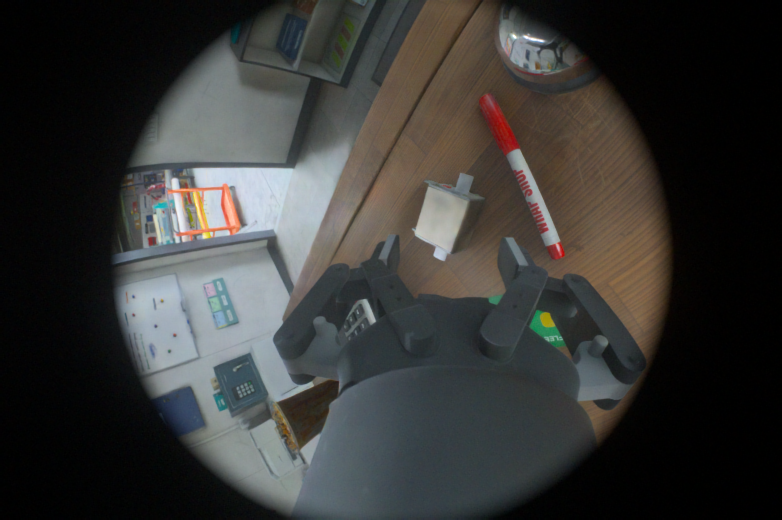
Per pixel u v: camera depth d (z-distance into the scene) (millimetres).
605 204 150
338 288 119
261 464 1707
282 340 89
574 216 166
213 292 2356
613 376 73
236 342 2205
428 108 230
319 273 447
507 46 137
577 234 167
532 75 141
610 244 153
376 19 1301
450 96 211
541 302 118
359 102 1550
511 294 97
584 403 179
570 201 166
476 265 229
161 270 2201
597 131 144
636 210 137
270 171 2749
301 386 1826
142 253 2003
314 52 1557
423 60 221
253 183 3236
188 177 7293
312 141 2019
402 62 237
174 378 1754
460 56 196
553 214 176
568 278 111
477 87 193
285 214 2663
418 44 220
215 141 1671
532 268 118
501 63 175
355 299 136
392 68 248
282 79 1603
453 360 79
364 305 298
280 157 2135
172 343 1892
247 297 2524
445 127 222
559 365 73
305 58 1559
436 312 99
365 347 86
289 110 1829
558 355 77
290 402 376
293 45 1220
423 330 80
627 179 138
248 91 1533
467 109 204
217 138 1663
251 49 1259
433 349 82
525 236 193
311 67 1510
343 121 1696
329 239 400
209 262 2528
